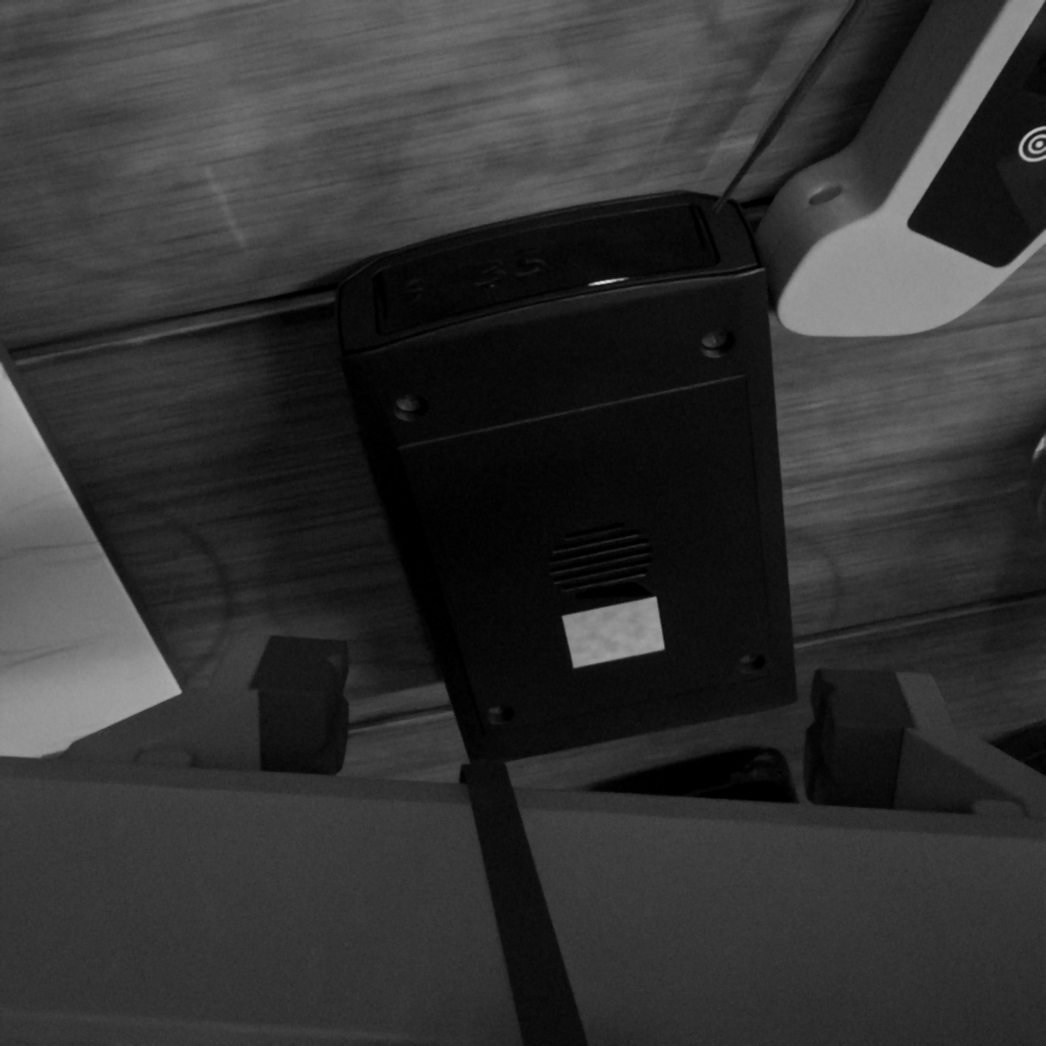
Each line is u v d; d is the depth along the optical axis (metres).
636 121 0.250
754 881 0.137
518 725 0.310
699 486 0.271
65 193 0.245
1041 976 0.127
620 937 0.129
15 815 0.141
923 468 0.323
